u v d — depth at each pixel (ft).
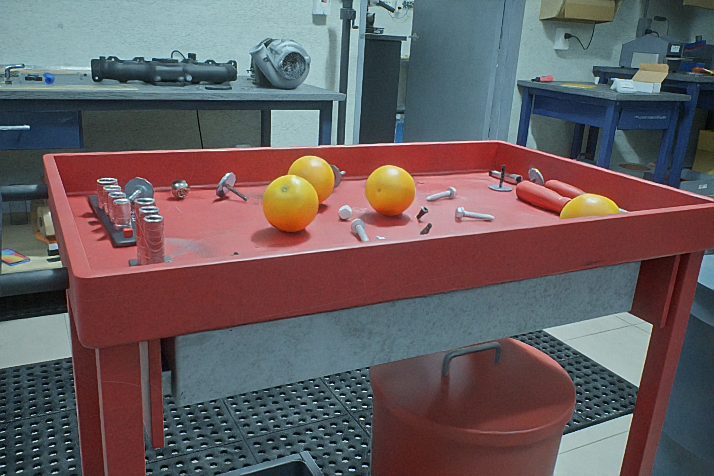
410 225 2.646
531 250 2.137
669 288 2.683
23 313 7.380
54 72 8.280
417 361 3.292
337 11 10.481
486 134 13.227
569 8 11.974
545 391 3.098
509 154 3.706
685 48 13.254
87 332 1.526
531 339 7.602
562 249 2.206
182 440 5.385
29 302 7.667
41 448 5.141
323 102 8.097
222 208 2.714
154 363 1.695
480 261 2.044
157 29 9.288
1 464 4.982
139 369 1.657
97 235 2.290
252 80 9.114
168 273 1.570
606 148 10.967
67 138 6.845
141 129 9.603
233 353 1.919
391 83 16.204
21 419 5.485
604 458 5.536
